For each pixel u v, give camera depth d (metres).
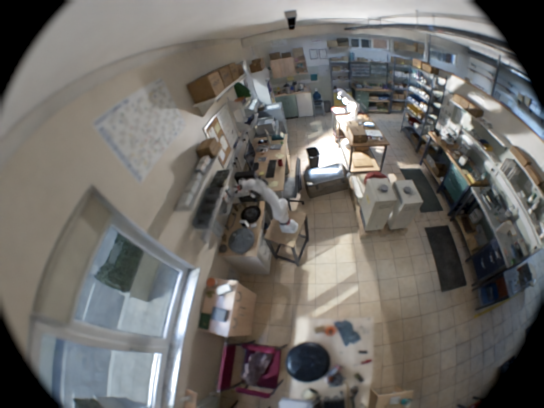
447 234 2.008
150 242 1.232
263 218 2.462
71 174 0.549
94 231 0.735
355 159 3.265
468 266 1.564
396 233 2.351
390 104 4.309
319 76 4.584
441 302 1.491
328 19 1.779
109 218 0.852
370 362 0.980
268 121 3.510
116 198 0.858
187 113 1.551
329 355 1.096
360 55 3.730
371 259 2.240
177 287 1.461
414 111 2.986
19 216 0.253
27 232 0.291
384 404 0.793
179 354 1.099
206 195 1.804
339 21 2.026
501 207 1.127
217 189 1.870
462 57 2.228
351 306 1.932
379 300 1.861
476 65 1.898
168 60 1.157
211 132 2.003
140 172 1.051
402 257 2.101
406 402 0.698
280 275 2.454
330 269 2.327
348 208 2.872
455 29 0.336
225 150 2.368
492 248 1.083
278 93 4.887
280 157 2.934
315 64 4.284
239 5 0.644
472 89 1.245
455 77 1.521
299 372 1.036
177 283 1.485
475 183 1.493
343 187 3.094
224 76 1.726
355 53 3.722
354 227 2.628
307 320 1.380
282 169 2.727
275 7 0.856
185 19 0.582
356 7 0.879
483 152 1.438
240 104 2.413
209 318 1.509
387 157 3.402
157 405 0.707
